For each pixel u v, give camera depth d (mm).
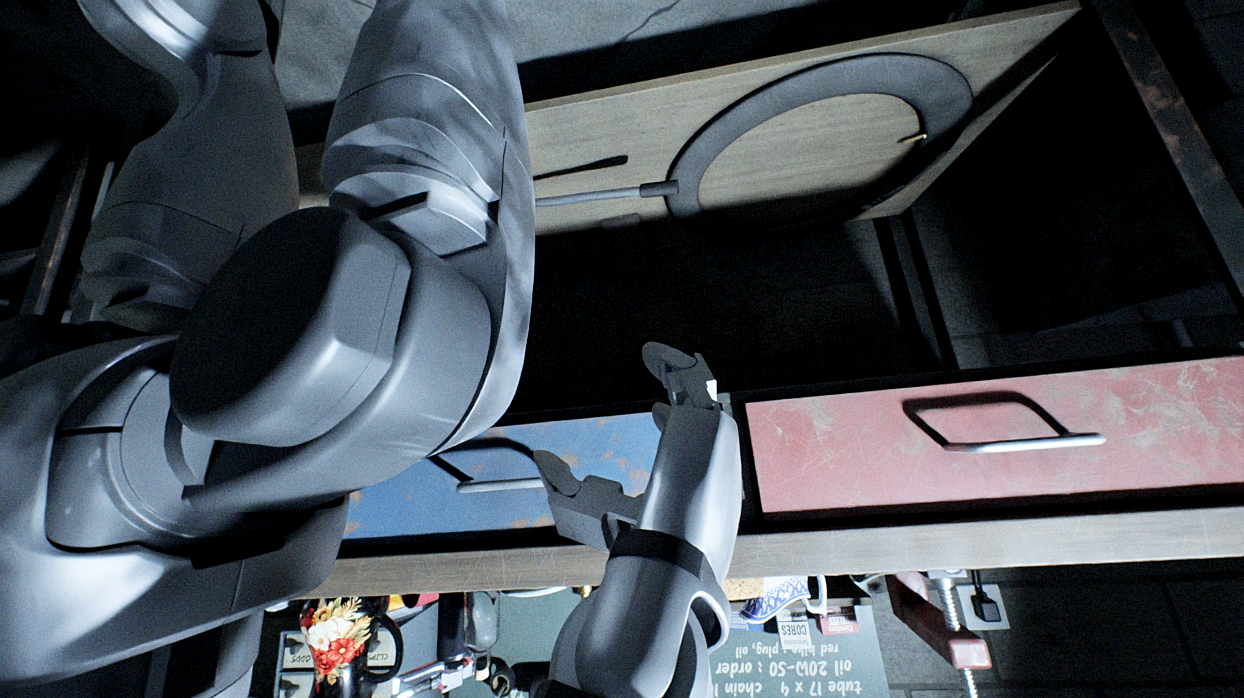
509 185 223
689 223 969
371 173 183
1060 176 887
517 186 232
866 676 858
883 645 881
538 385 1141
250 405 120
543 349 1163
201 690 161
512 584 425
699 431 209
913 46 572
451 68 206
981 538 377
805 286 1103
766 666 887
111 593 133
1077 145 844
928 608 728
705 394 237
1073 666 829
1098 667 824
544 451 263
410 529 471
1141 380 405
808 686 868
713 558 179
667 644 140
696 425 213
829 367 1040
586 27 732
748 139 728
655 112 649
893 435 424
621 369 1116
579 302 1183
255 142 330
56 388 150
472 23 234
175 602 145
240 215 307
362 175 184
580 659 141
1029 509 403
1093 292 797
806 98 626
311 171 712
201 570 152
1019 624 858
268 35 387
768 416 446
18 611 122
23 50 687
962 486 404
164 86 772
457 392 167
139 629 138
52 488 133
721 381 1069
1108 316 912
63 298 760
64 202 783
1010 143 1006
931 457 414
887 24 776
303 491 160
